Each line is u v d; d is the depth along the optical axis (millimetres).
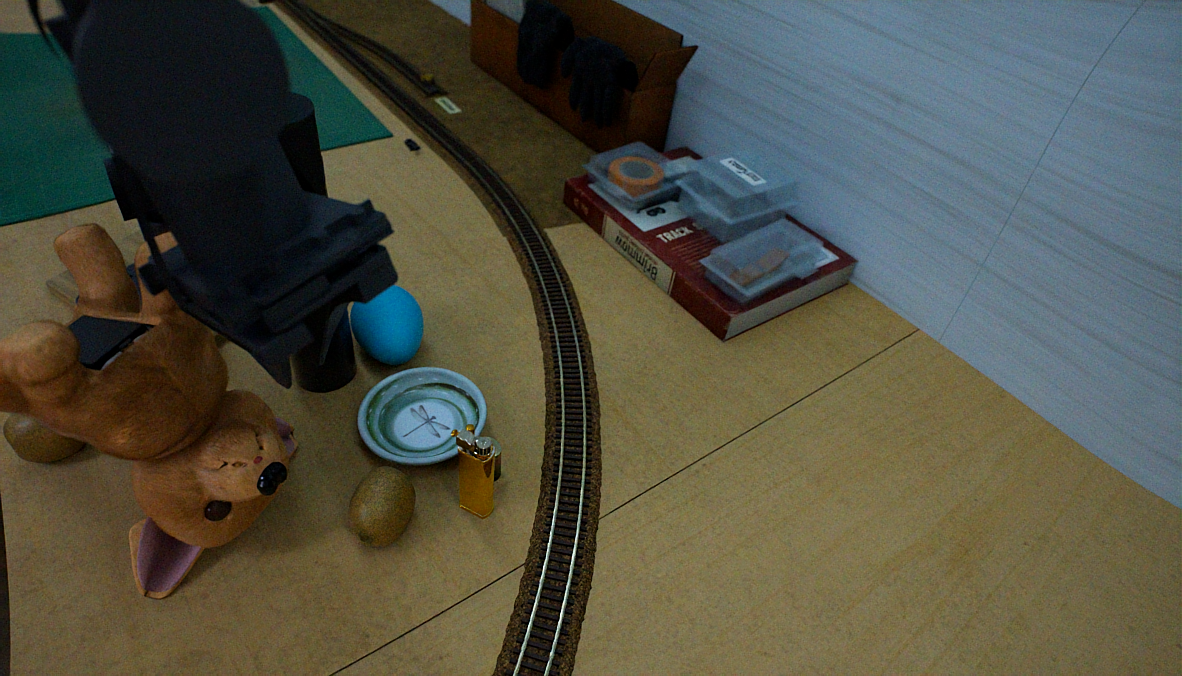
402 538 469
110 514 459
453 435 443
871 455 560
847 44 647
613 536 484
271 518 471
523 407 566
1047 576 486
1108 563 499
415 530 474
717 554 481
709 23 775
